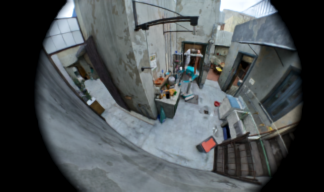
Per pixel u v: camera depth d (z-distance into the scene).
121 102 2.099
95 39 0.831
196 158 1.229
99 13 0.469
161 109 1.868
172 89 2.024
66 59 2.966
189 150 1.412
